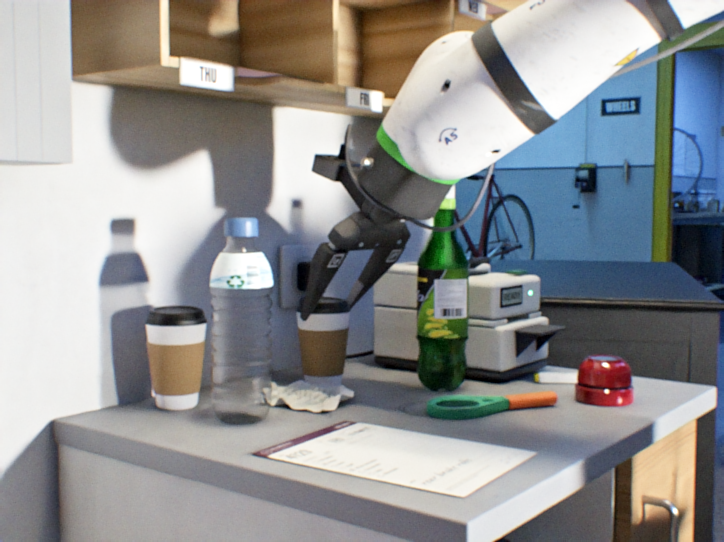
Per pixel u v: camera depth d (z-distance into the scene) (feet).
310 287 3.372
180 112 3.467
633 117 21.428
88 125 3.139
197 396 3.250
